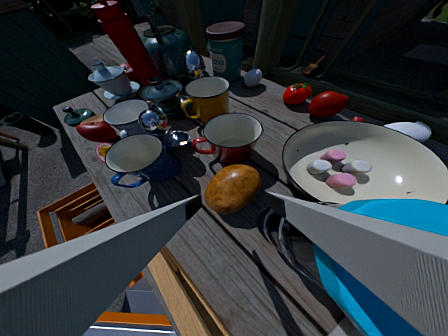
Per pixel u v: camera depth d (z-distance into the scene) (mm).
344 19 1208
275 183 213
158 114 172
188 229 193
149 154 243
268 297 150
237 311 147
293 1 336
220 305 151
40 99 1143
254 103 310
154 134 193
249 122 194
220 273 165
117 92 326
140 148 218
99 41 2776
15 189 1140
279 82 507
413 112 335
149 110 169
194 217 200
